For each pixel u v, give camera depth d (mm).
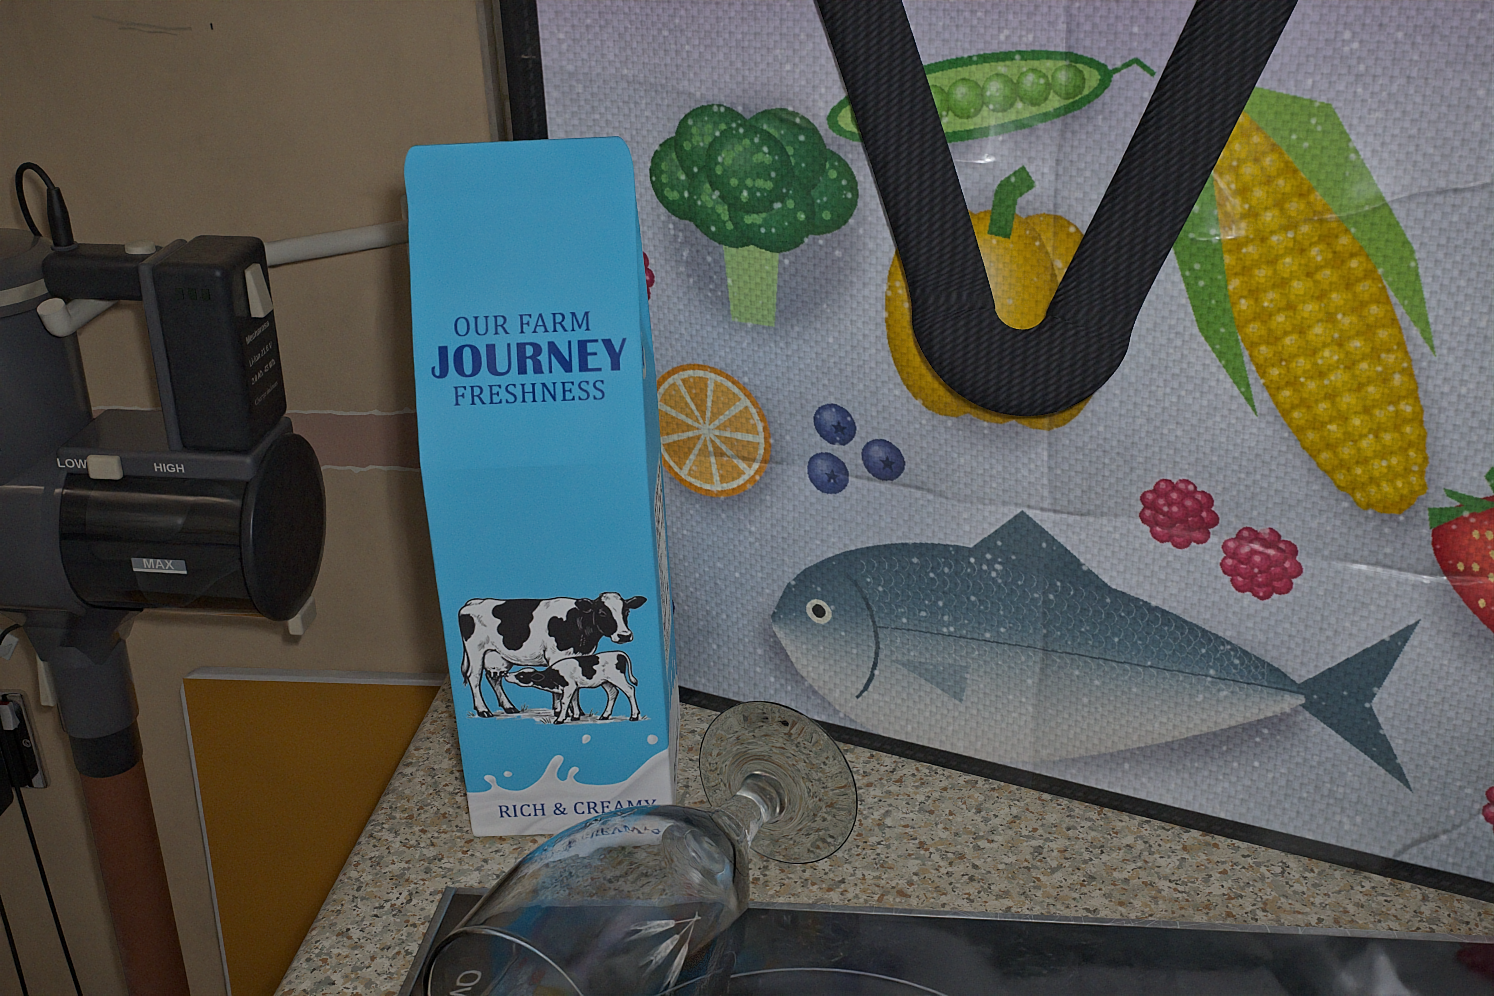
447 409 571
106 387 1073
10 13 971
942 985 548
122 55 974
